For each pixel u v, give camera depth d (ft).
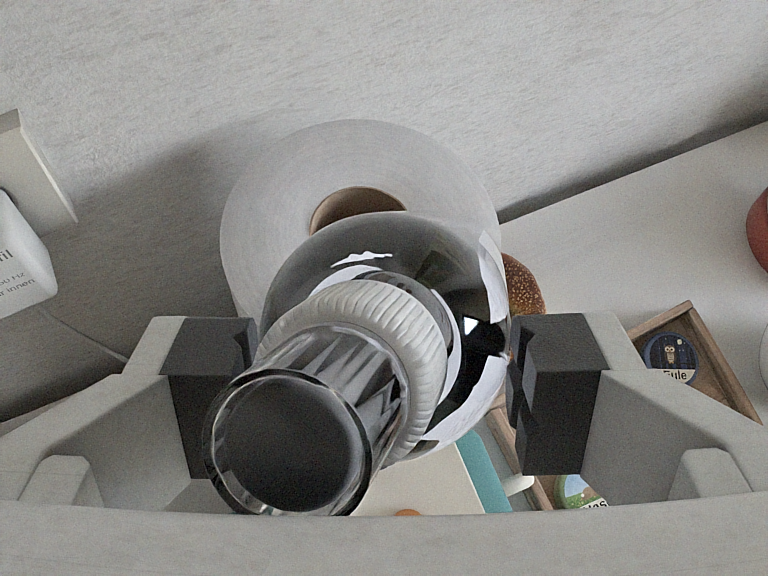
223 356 0.279
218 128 1.074
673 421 0.238
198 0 0.821
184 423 0.278
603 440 0.275
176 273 1.425
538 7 1.158
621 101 1.659
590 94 1.551
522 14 1.158
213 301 1.628
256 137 1.143
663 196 1.979
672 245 1.910
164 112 0.979
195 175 1.156
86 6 0.742
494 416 1.572
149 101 0.943
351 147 1.034
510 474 1.598
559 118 1.594
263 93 1.049
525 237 1.872
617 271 1.856
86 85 0.854
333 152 1.027
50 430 0.226
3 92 0.787
